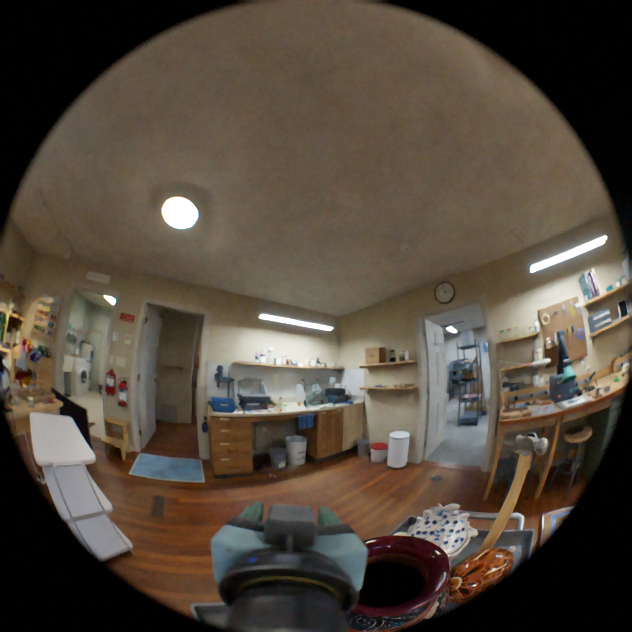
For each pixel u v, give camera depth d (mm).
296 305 3135
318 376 3132
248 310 2703
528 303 1036
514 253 1172
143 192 771
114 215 830
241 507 1000
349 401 2662
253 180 932
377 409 2532
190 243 1465
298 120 566
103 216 770
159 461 1285
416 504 929
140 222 1035
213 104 390
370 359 2613
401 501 1041
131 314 1673
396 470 1674
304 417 2096
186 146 583
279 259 1836
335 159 802
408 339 2365
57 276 801
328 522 101
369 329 3002
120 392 1301
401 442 1810
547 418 403
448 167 678
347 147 717
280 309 3023
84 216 624
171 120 381
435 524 160
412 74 212
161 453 1483
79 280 1131
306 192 1052
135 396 1504
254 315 2742
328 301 2938
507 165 431
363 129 595
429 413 1952
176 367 3138
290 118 552
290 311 3124
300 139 679
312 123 584
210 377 2158
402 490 1221
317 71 293
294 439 2374
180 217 1013
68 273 971
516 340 1133
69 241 733
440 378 2363
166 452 1563
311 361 2986
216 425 1551
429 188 880
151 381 2153
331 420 2358
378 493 1261
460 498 757
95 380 2480
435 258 1634
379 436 2359
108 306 3057
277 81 338
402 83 282
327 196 1082
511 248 1135
